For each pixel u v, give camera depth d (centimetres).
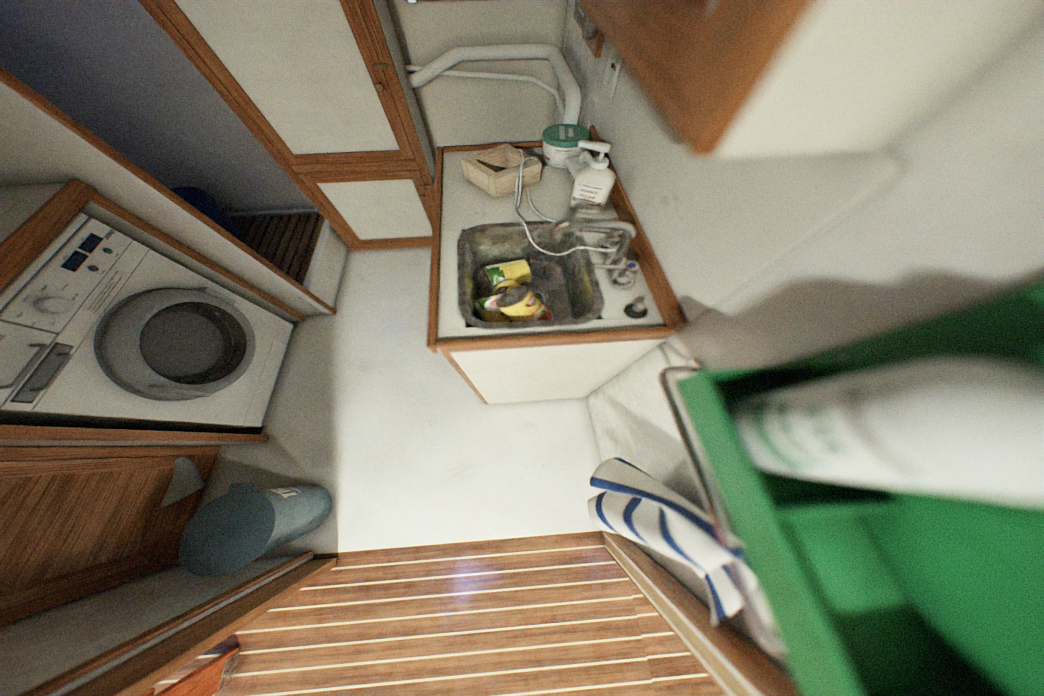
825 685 20.7
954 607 22.2
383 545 106.7
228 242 101.8
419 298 163.4
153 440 86.3
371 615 97.1
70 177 75.8
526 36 107.8
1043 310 17.2
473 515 111.2
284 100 104.4
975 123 19.4
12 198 73.4
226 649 93.3
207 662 91.8
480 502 113.4
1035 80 17.2
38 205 72.0
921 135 21.9
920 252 22.6
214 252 106.0
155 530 99.5
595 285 62.6
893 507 24.3
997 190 18.9
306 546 106.7
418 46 108.3
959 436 14.5
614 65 67.3
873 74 18.7
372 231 168.5
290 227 166.0
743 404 29.4
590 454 121.9
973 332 19.8
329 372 141.2
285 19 85.3
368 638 94.4
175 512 105.7
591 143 60.5
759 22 16.9
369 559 104.7
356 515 111.4
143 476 98.3
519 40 108.7
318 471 119.2
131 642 57.0
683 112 24.1
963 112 19.9
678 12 23.5
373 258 179.0
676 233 52.1
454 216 74.7
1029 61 17.3
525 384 94.8
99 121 123.4
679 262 52.2
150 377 84.7
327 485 116.6
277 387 137.5
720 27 19.6
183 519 108.0
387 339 150.2
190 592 80.6
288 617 97.0
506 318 66.0
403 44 107.5
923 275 22.6
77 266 75.6
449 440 125.0
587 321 58.0
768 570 24.7
